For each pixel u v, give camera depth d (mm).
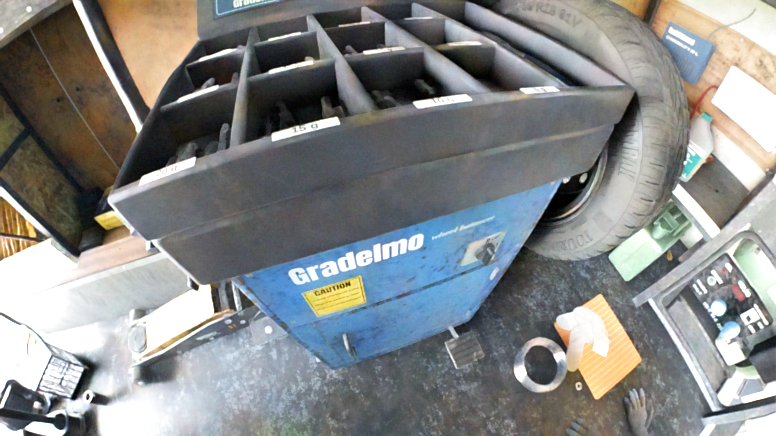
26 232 515
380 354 837
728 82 589
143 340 763
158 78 573
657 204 374
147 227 170
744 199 656
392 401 774
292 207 213
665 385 690
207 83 300
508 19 390
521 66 272
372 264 374
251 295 333
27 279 498
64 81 434
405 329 676
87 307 770
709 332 688
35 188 451
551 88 216
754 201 417
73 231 585
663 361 749
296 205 213
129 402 685
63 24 345
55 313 711
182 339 758
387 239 340
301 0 396
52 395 540
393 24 340
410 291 500
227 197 182
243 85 232
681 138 316
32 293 595
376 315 522
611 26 302
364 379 818
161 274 810
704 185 675
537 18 418
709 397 580
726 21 565
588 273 1023
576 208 499
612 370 766
